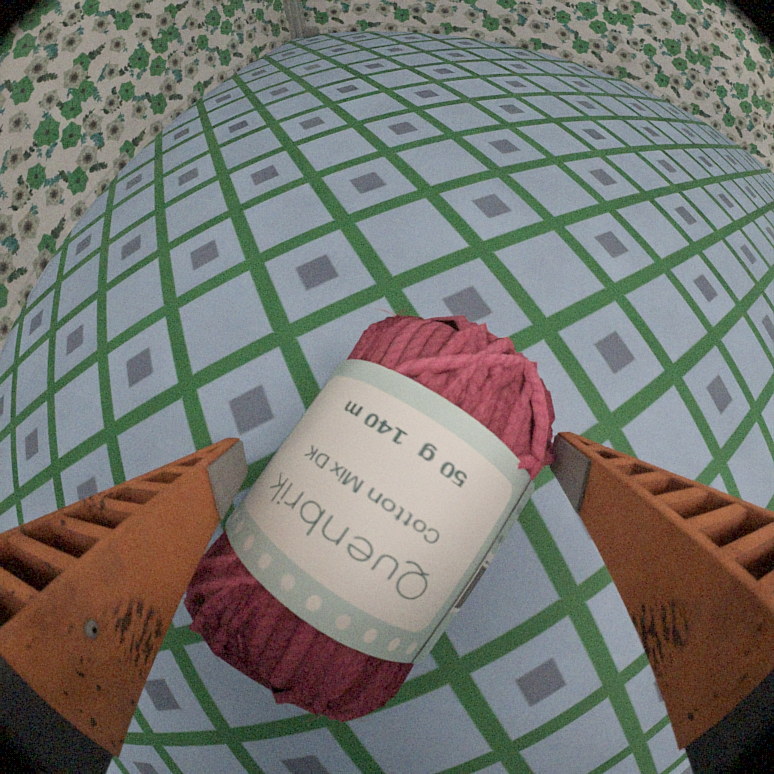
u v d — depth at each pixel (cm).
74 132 18.6
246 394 16.2
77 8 8.3
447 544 7.5
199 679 11.4
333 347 16.8
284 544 7.3
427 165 21.5
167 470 7.3
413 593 7.2
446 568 7.5
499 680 11.0
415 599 7.2
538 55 32.6
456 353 8.8
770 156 23.9
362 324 17.1
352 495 7.6
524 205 19.7
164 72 24.2
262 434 15.5
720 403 14.4
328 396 9.5
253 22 30.3
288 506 7.8
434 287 17.7
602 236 18.6
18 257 18.8
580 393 15.2
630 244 18.4
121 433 15.9
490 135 22.9
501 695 10.7
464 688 11.1
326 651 6.5
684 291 17.0
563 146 22.4
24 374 18.1
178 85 27.2
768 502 11.8
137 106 23.9
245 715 10.7
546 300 17.1
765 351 15.2
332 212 20.1
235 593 7.1
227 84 32.2
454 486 7.7
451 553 7.6
